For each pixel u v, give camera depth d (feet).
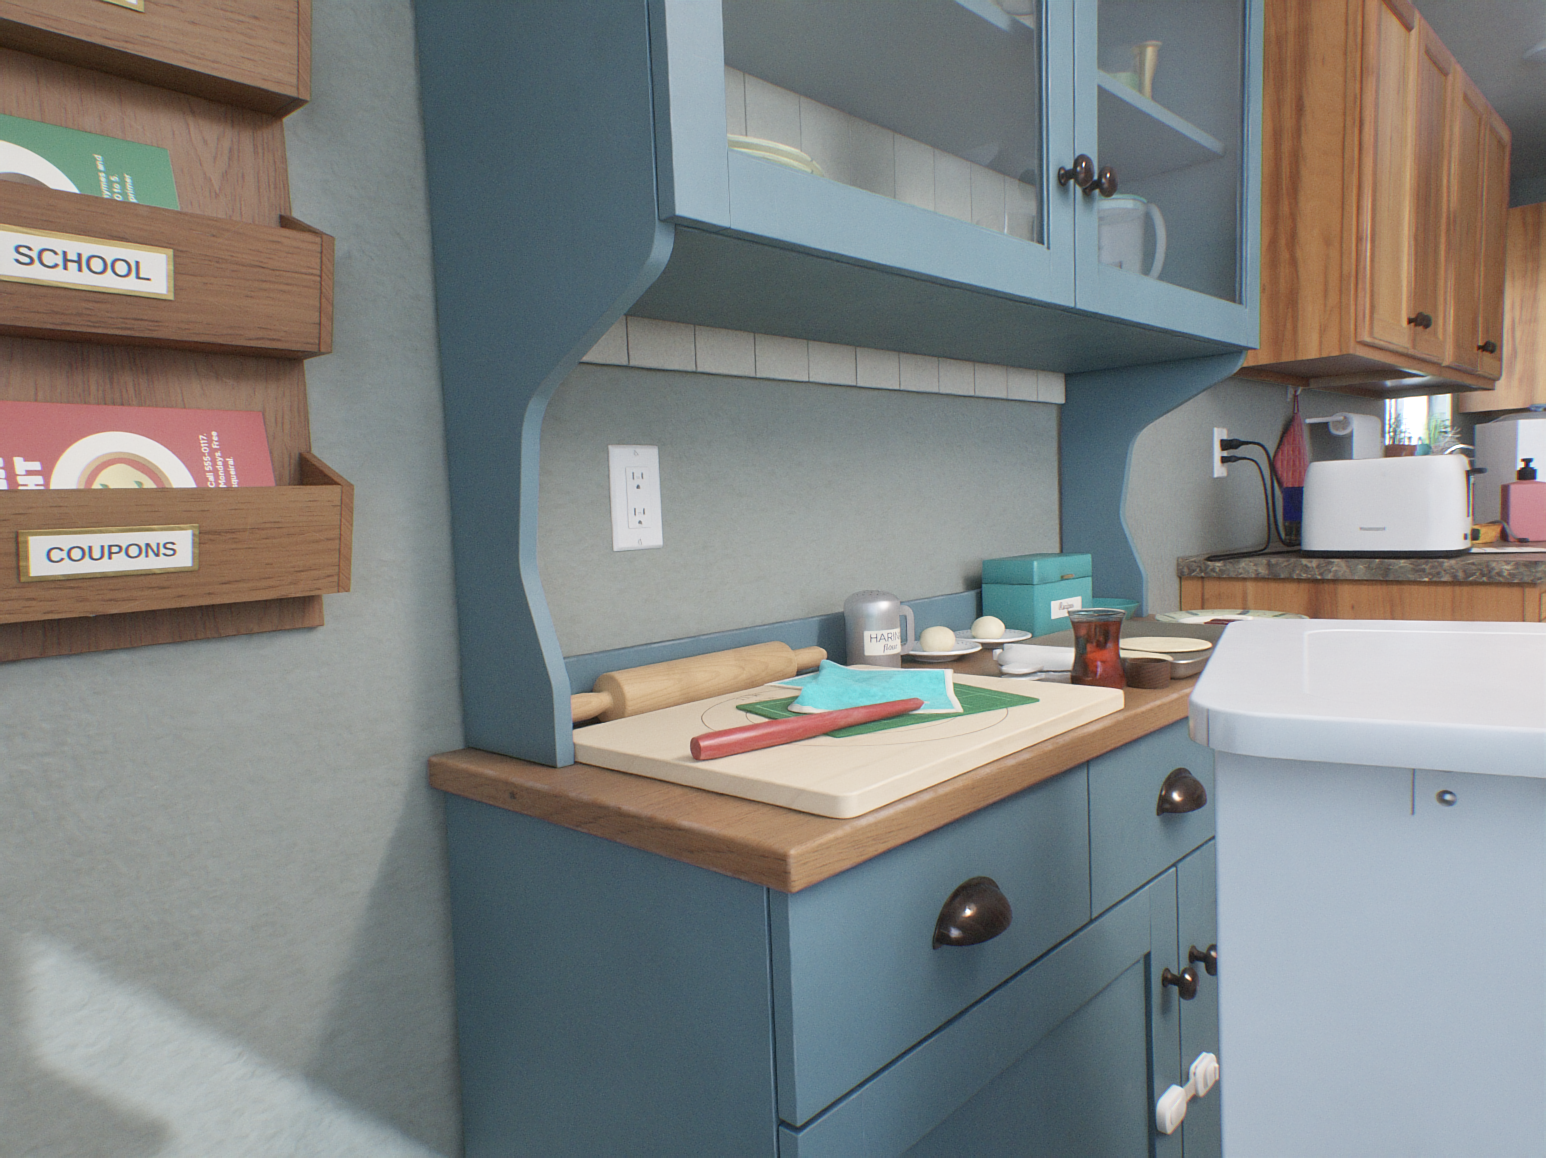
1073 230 3.850
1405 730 1.563
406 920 3.152
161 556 2.425
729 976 2.379
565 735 2.944
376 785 3.070
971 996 2.793
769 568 4.291
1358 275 6.824
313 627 2.923
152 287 2.404
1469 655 2.128
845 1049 2.398
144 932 2.642
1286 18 6.926
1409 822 1.877
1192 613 5.432
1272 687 1.855
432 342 3.165
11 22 2.251
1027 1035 3.022
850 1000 2.408
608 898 2.663
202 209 2.660
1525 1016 1.829
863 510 4.744
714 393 4.036
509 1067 3.049
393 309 3.072
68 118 2.454
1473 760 1.530
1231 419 8.100
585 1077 2.795
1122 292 4.167
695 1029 2.475
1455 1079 1.884
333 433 2.951
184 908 2.706
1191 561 7.326
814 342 4.372
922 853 2.609
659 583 3.853
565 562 3.541
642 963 2.590
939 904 2.671
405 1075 3.167
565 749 2.945
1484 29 11.007
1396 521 6.513
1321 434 9.785
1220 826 2.017
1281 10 6.942
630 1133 2.680
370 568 3.039
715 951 2.404
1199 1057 3.977
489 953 3.074
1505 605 6.193
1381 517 6.566
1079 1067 3.324
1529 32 11.158
